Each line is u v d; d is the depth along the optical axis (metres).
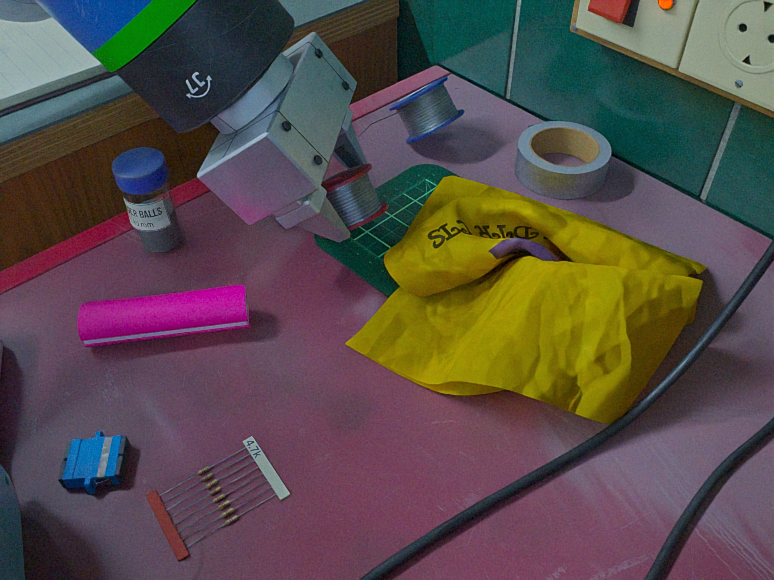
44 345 0.454
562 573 0.347
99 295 0.484
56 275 0.499
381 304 0.475
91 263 0.507
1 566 0.319
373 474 0.387
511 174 0.574
